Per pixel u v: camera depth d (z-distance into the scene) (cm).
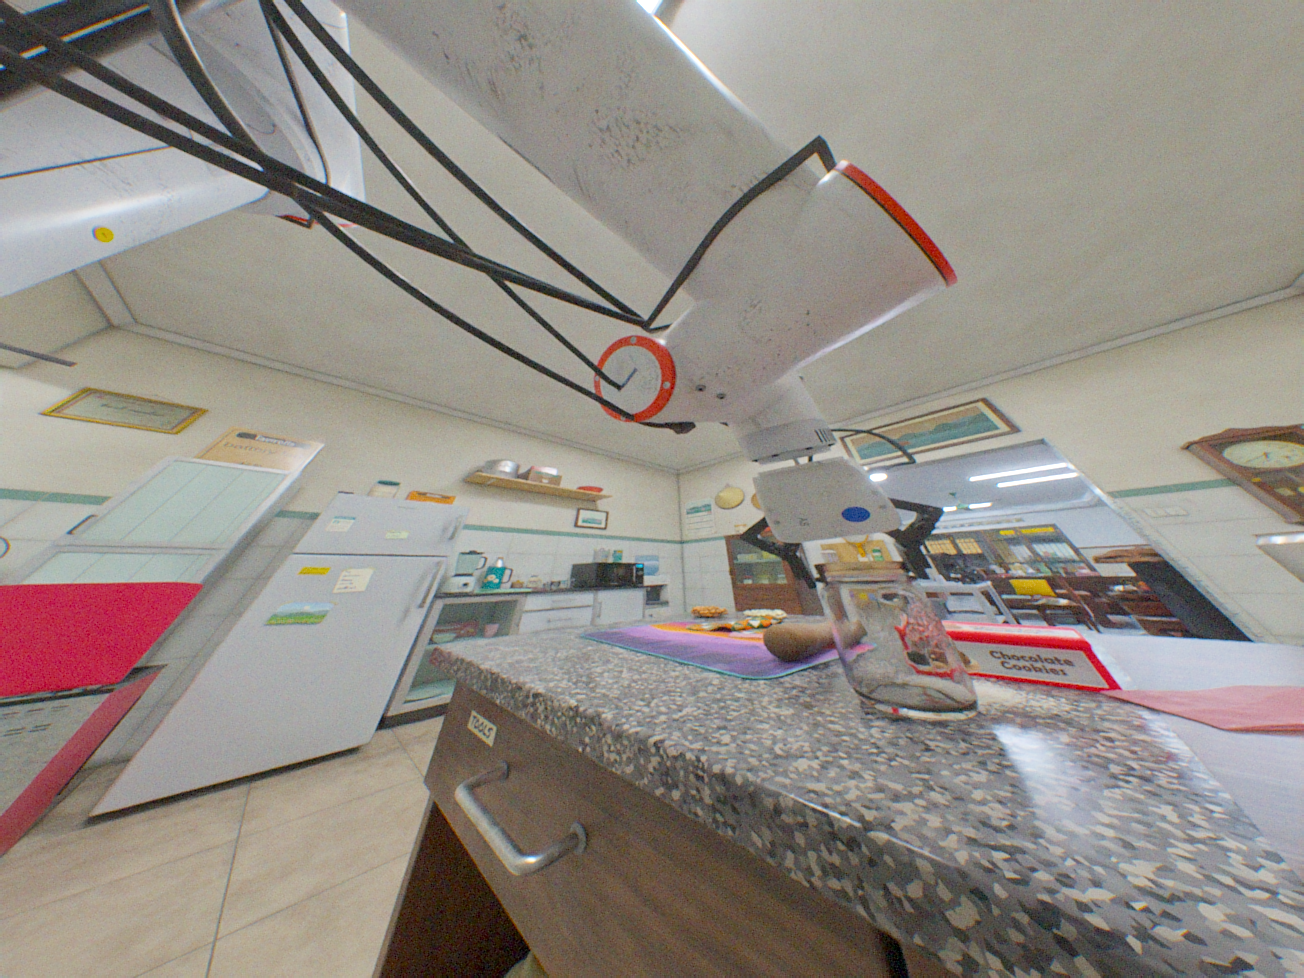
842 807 12.3
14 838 80.9
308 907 67.0
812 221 11.5
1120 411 203.0
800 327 14.2
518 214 134.7
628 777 17.6
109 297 166.5
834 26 90.1
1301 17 90.4
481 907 34.1
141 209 14.1
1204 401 182.9
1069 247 153.9
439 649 43.8
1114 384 210.6
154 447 169.8
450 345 208.6
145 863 78.6
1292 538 32.3
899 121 109.4
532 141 13.3
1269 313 182.5
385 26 12.6
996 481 563.7
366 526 162.6
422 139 13.8
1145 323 203.4
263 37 16.5
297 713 121.6
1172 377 195.3
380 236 142.0
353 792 103.5
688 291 16.1
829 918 12.3
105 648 86.2
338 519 157.0
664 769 16.6
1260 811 11.5
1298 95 105.5
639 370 19.1
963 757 15.4
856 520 25.8
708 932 14.4
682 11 87.1
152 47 14.6
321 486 205.5
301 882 72.7
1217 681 24.3
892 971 11.1
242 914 65.9
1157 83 102.1
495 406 283.1
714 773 15.0
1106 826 11.2
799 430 25.6
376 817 92.3
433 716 160.5
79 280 154.3
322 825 89.7
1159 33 92.5
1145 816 11.6
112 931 63.2
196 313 179.8
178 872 75.9
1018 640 26.4
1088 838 10.7
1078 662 24.2
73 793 106.3
